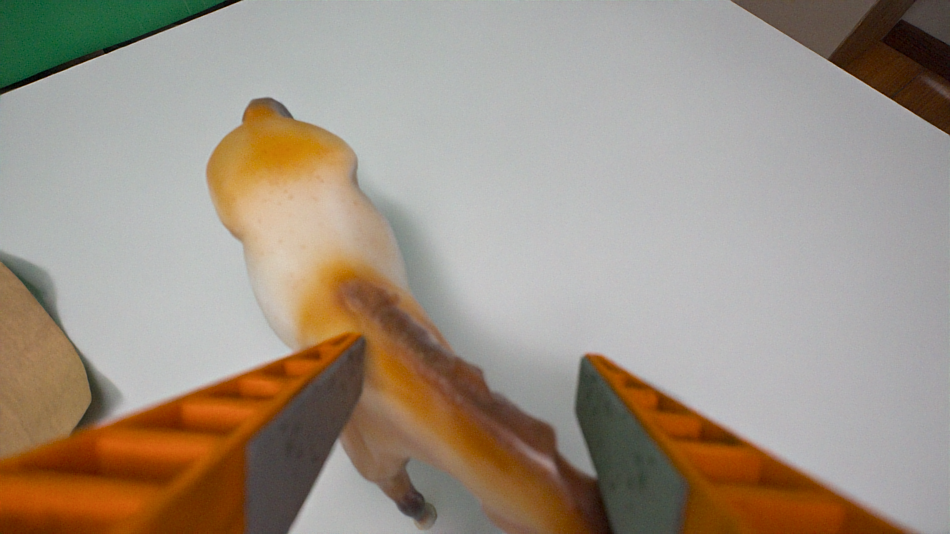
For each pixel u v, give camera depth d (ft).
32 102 1.060
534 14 1.288
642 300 0.901
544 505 0.287
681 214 0.999
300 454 0.245
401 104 1.109
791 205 1.023
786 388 0.833
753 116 1.144
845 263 0.960
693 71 1.210
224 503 0.176
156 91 1.093
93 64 1.124
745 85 1.194
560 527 0.287
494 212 0.979
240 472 0.187
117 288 0.863
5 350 0.771
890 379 0.850
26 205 0.936
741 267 0.945
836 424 0.808
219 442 0.185
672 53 1.239
